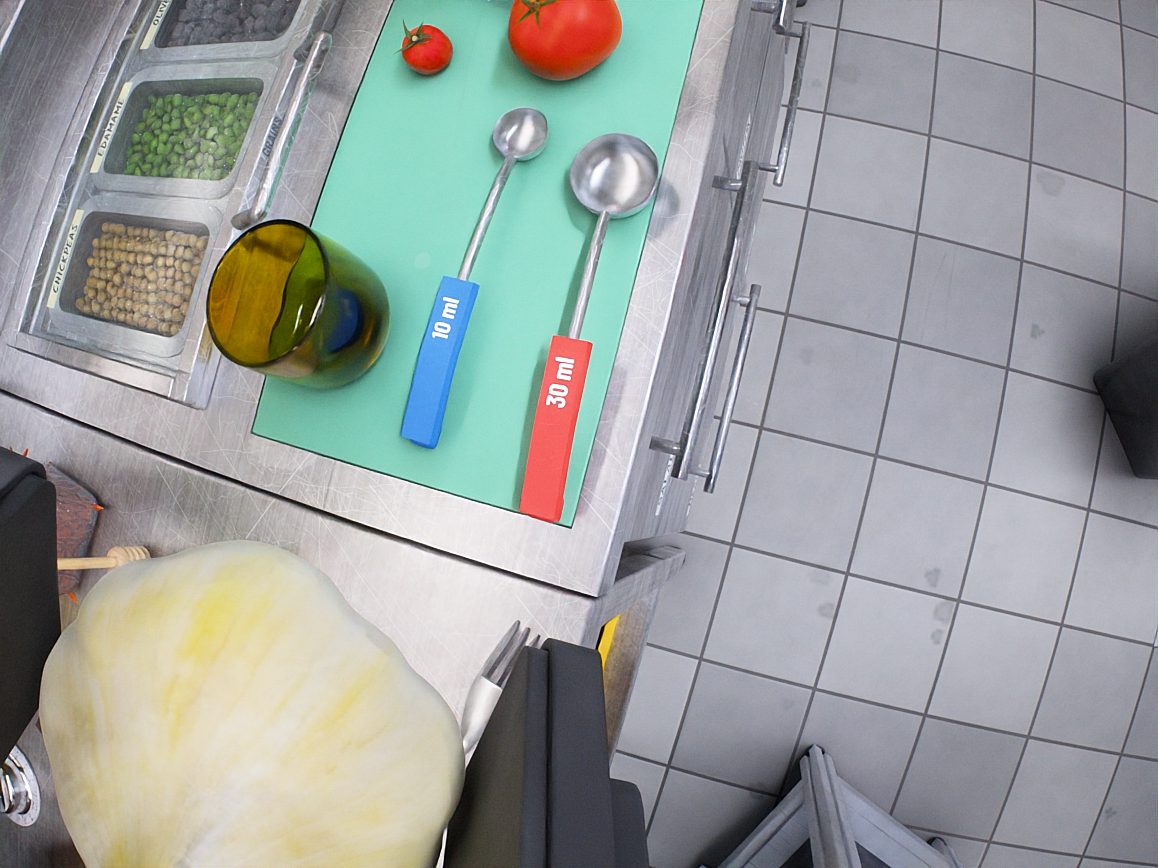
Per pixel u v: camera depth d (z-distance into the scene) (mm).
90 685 61
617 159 404
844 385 1234
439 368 397
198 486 454
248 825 57
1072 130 1166
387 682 69
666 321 392
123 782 56
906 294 1223
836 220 1265
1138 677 1045
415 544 416
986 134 1209
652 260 397
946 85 1235
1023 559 1127
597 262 380
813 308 1260
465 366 416
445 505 411
